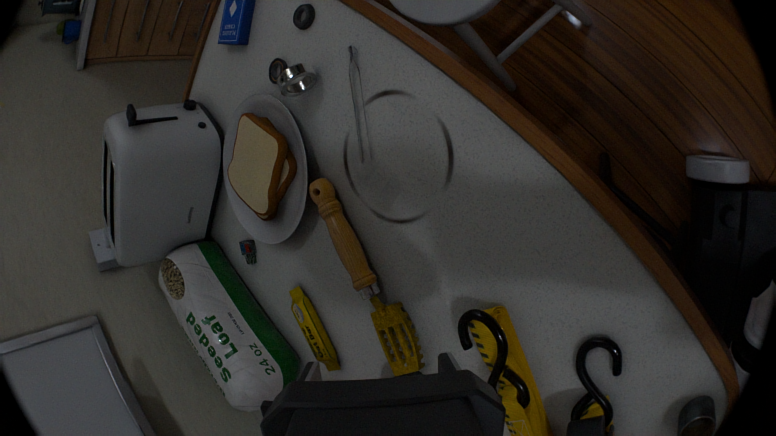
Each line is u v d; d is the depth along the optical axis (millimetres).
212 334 498
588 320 279
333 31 397
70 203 642
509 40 959
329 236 455
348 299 454
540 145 279
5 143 584
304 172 437
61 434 316
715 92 602
